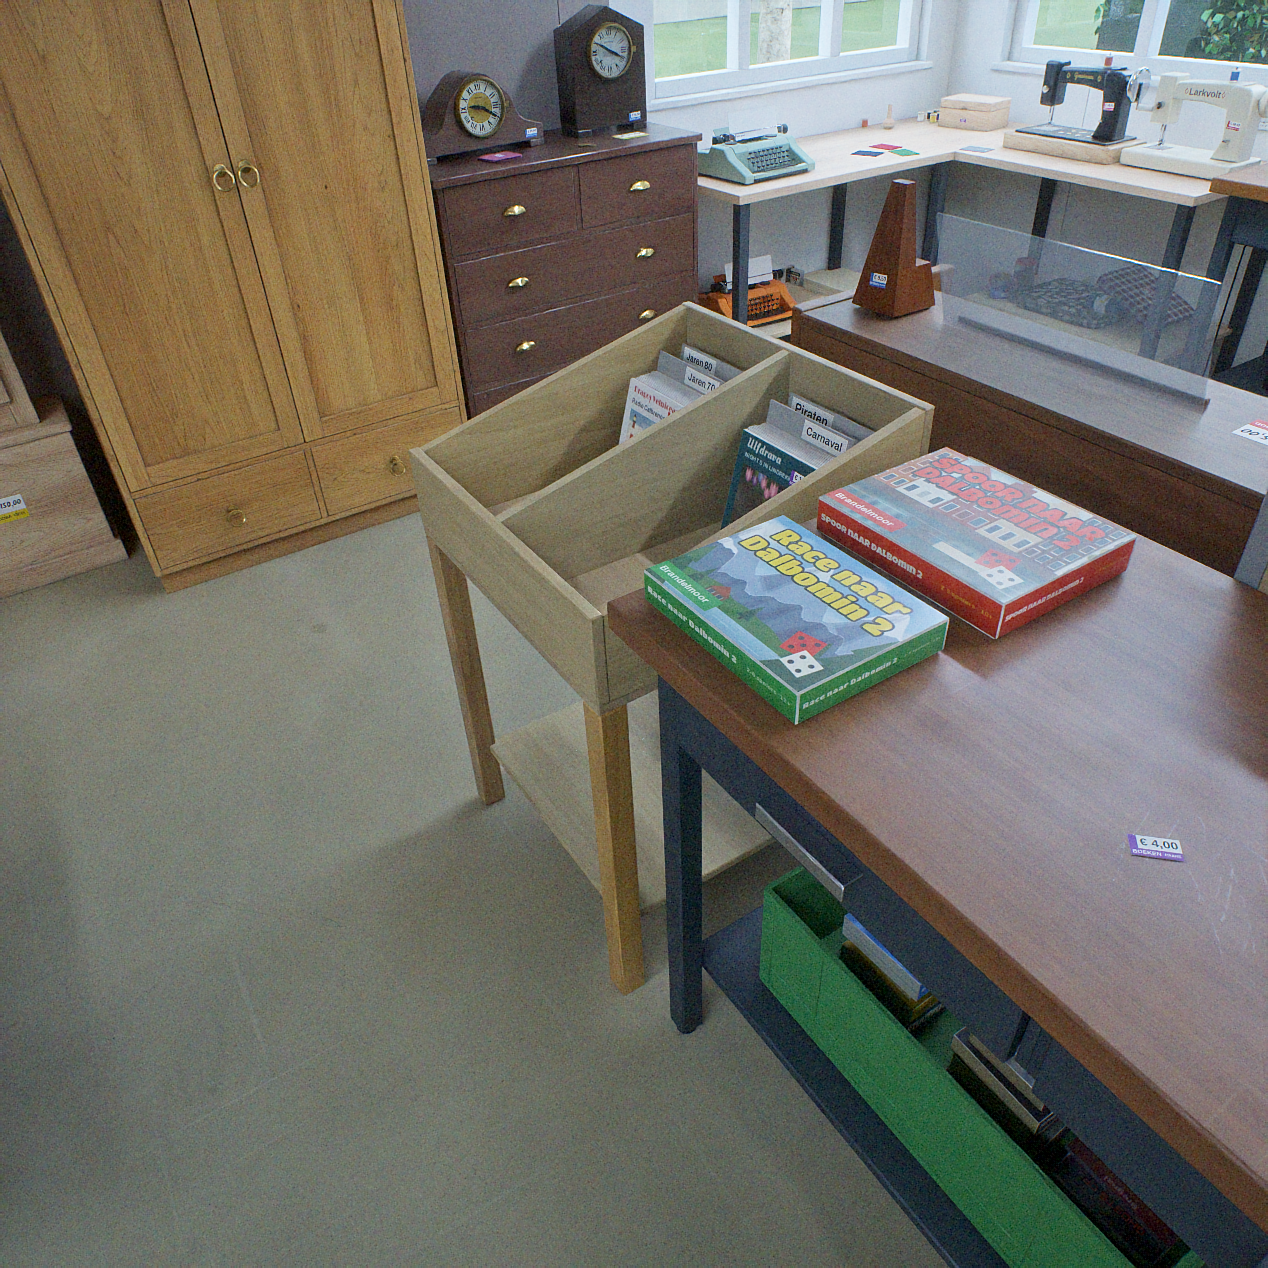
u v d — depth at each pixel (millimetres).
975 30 3824
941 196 3525
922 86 3955
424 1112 1497
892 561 1098
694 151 3040
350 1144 1462
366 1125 1484
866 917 915
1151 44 3345
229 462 2599
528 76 3086
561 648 1280
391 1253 1337
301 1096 1526
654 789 1810
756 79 3586
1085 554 1040
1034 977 695
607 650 1203
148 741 2225
